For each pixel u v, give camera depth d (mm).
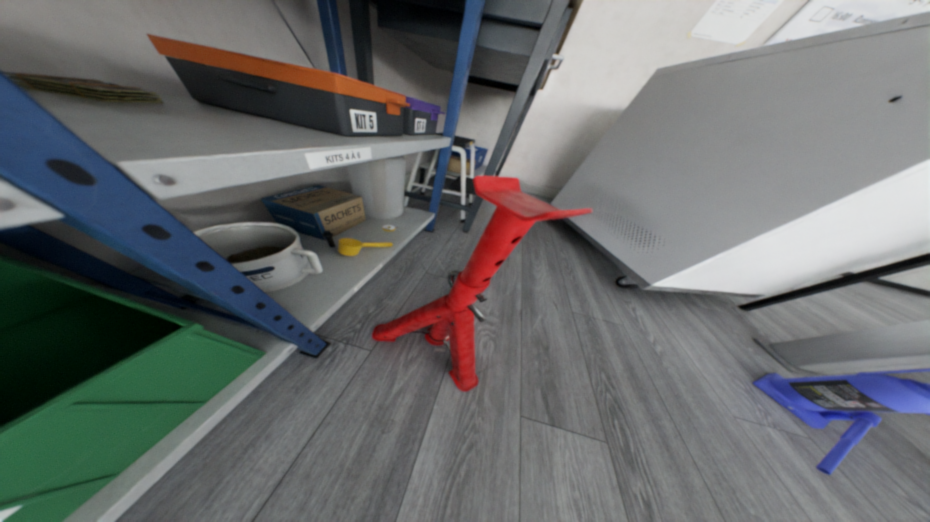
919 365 529
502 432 390
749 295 824
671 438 434
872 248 566
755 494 381
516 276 816
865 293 1376
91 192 109
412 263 765
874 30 410
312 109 289
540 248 1059
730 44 1098
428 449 352
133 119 188
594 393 484
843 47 440
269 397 371
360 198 641
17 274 276
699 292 786
